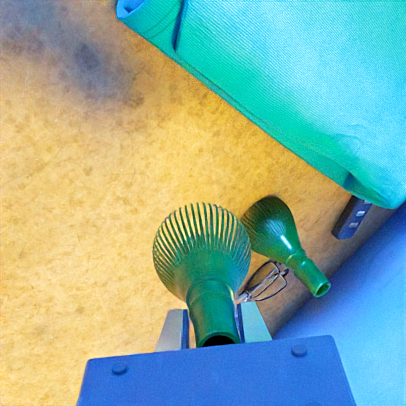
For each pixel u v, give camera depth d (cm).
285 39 35.3
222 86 36.0
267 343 18.8
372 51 41.8
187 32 31.4
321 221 60.8
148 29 31.6
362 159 45.3
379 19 40.0
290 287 68.9
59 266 44.5
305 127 41.1
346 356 71.7
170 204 45.9
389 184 48.9
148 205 44.7
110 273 48.6
